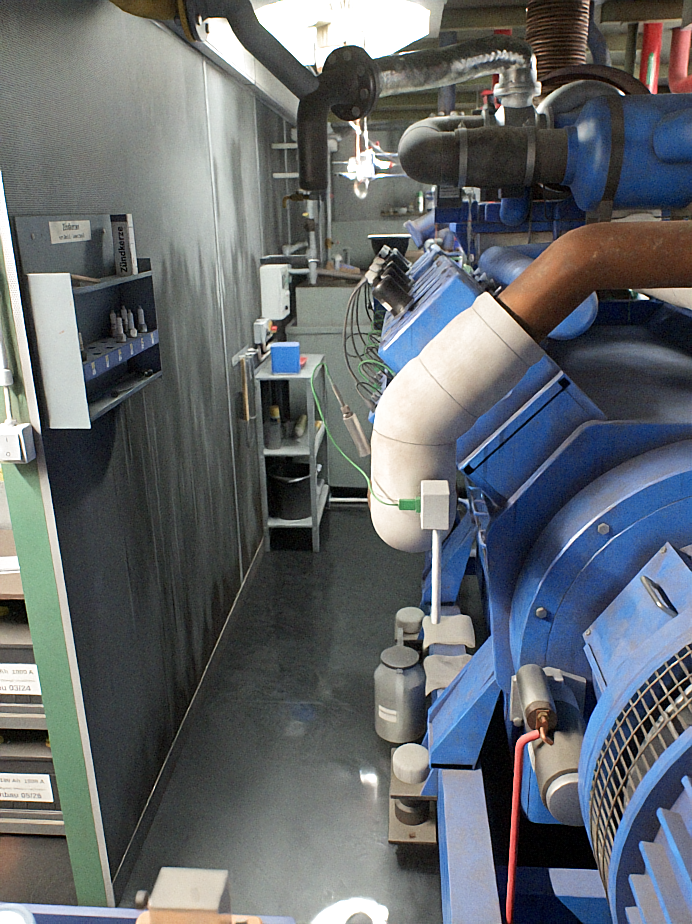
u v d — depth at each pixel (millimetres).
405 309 1642
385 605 3550
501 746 2605
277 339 4564
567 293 1310
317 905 2026
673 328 2664
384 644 3232
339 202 7934
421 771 2202
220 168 3157
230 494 3351
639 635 1355
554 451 1632
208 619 2981
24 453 1581
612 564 1501
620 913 1078
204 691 2910
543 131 2319
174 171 2532
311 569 3923
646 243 1278
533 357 1346
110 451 1989
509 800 2368
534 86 2453
